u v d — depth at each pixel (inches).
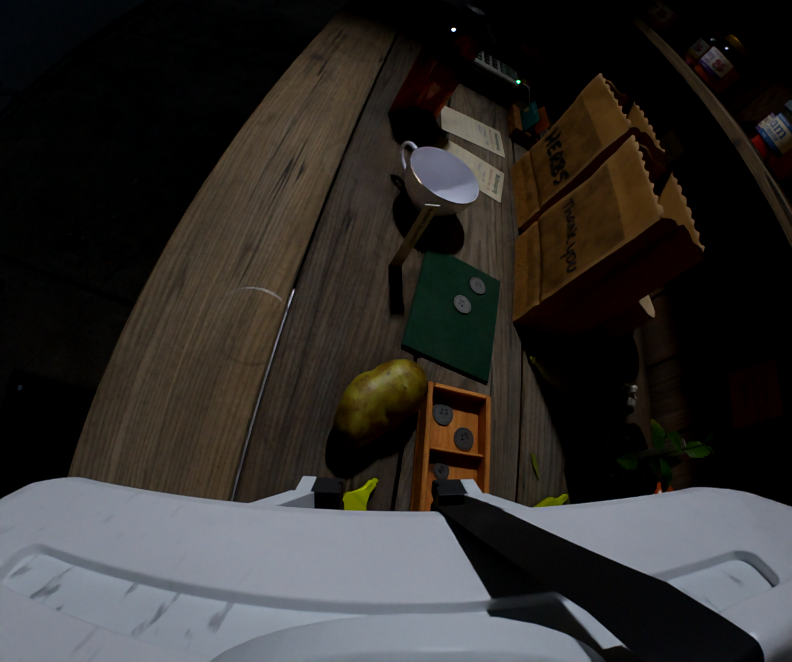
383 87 24.22
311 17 87.20
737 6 16.02
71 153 47.49
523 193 23.57
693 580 2.14
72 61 53.30
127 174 50.36
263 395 13.85
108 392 11.59
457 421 16.17
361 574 2.50
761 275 16.72
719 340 18.89
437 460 15.17
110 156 50.17
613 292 16.77
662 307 23.83
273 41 76.29
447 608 2.20
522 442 17.42
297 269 16.27
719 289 19.56
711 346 19.35
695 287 21.42
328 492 4.87
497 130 27.58
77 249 43.49
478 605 2.21
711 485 16.73
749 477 14.70
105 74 55.26
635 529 2.92
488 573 2.51
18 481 31.16
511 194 24.51
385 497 14.10
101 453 10.81
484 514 3.32
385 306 17.25
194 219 15.21
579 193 18.14
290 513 3.39
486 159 25.09
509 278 21.10
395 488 14.68
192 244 14.79
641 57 23.83
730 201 19.46
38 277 40.06
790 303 13.27
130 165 51.07
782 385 14.30
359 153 20.47
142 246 47.68
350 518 3.37
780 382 14.45
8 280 37.96
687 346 21.10
